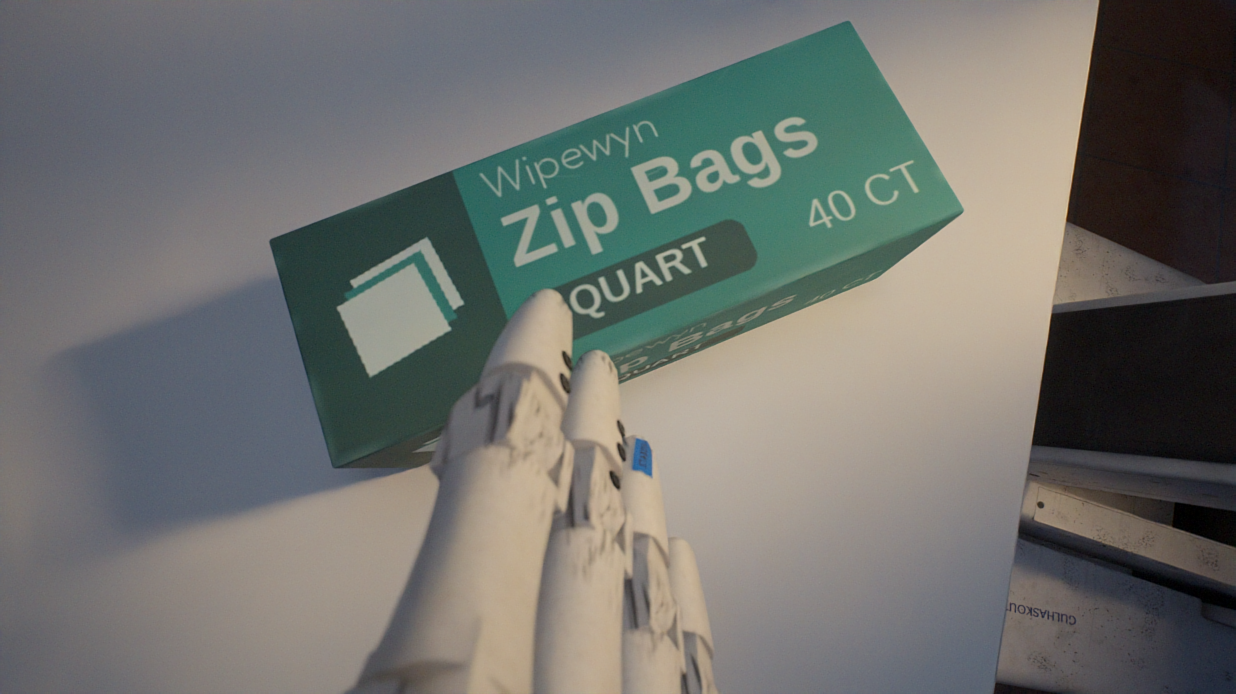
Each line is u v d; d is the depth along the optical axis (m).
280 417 0.221
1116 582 0.535
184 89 0.257
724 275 0.164
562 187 0.172
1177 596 0.531
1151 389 0.363
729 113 0.176
